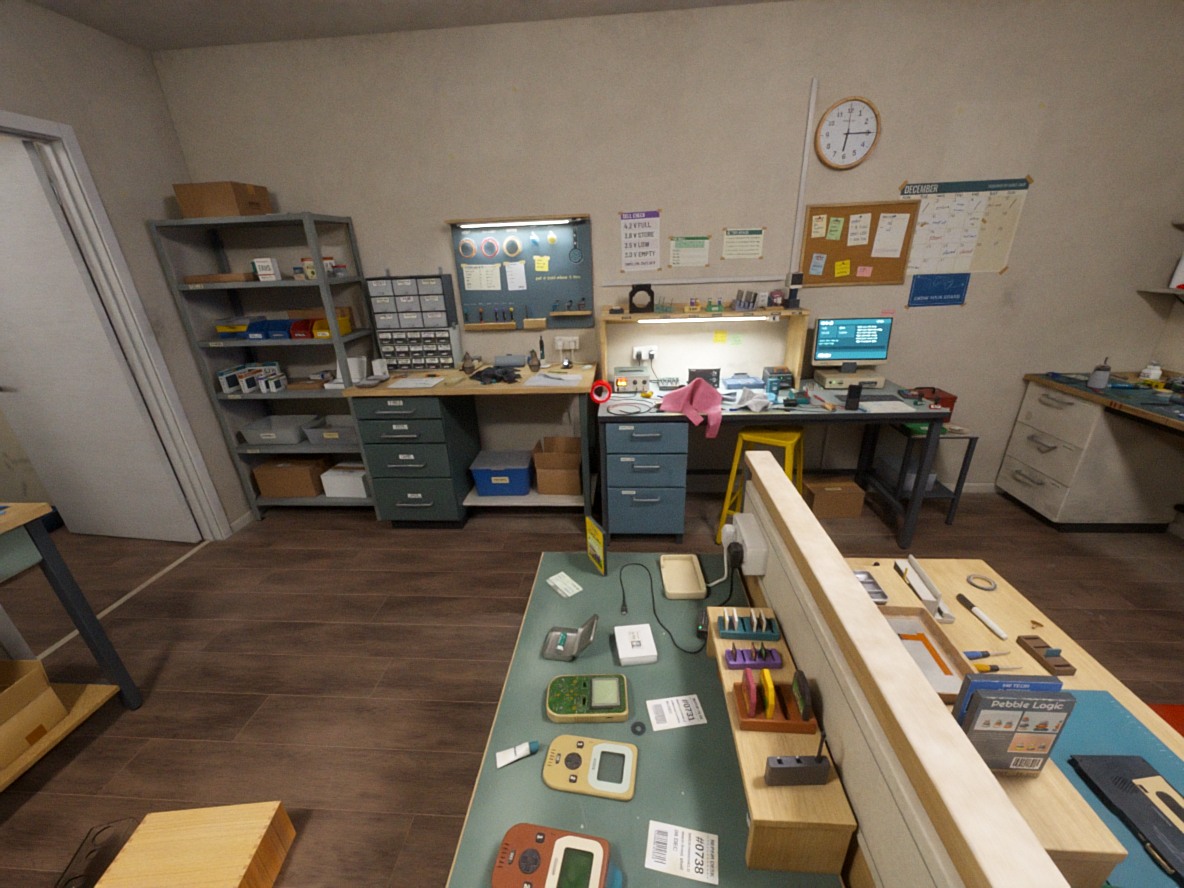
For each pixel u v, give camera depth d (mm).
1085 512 2556
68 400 2568
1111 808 686
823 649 690
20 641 1908
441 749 1600
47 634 2178
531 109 2431
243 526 3007
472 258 2719
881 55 2248
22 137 1971
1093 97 2254
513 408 3082
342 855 1326
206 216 2424
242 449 2874
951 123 2332
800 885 614
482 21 2274
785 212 2533
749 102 2355
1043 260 2537
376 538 2826
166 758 1606
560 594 1150
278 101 2496
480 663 1932
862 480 3023
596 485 3172
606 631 1036
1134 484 2475
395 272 2797
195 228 2630
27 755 1484
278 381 2766
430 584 2410
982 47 2211
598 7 2186
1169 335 2598
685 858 644
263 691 1844
